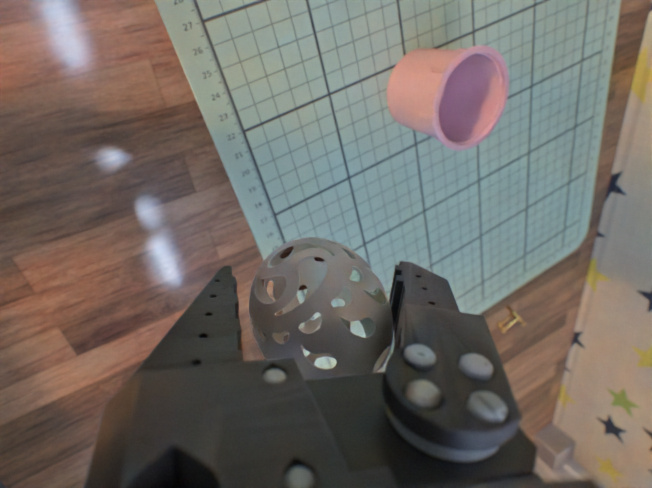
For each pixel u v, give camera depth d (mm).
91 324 218
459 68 236
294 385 72
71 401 231
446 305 117
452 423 63
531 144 317
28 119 169
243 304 258
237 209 229
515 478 65
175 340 92
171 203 211
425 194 287
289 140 224
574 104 321
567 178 358
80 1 161
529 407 536
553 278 424
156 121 192
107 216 199
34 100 168
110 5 166
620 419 491
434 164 280
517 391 498
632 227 394
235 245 238
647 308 411
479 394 67
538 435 584
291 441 62
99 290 212
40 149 176
